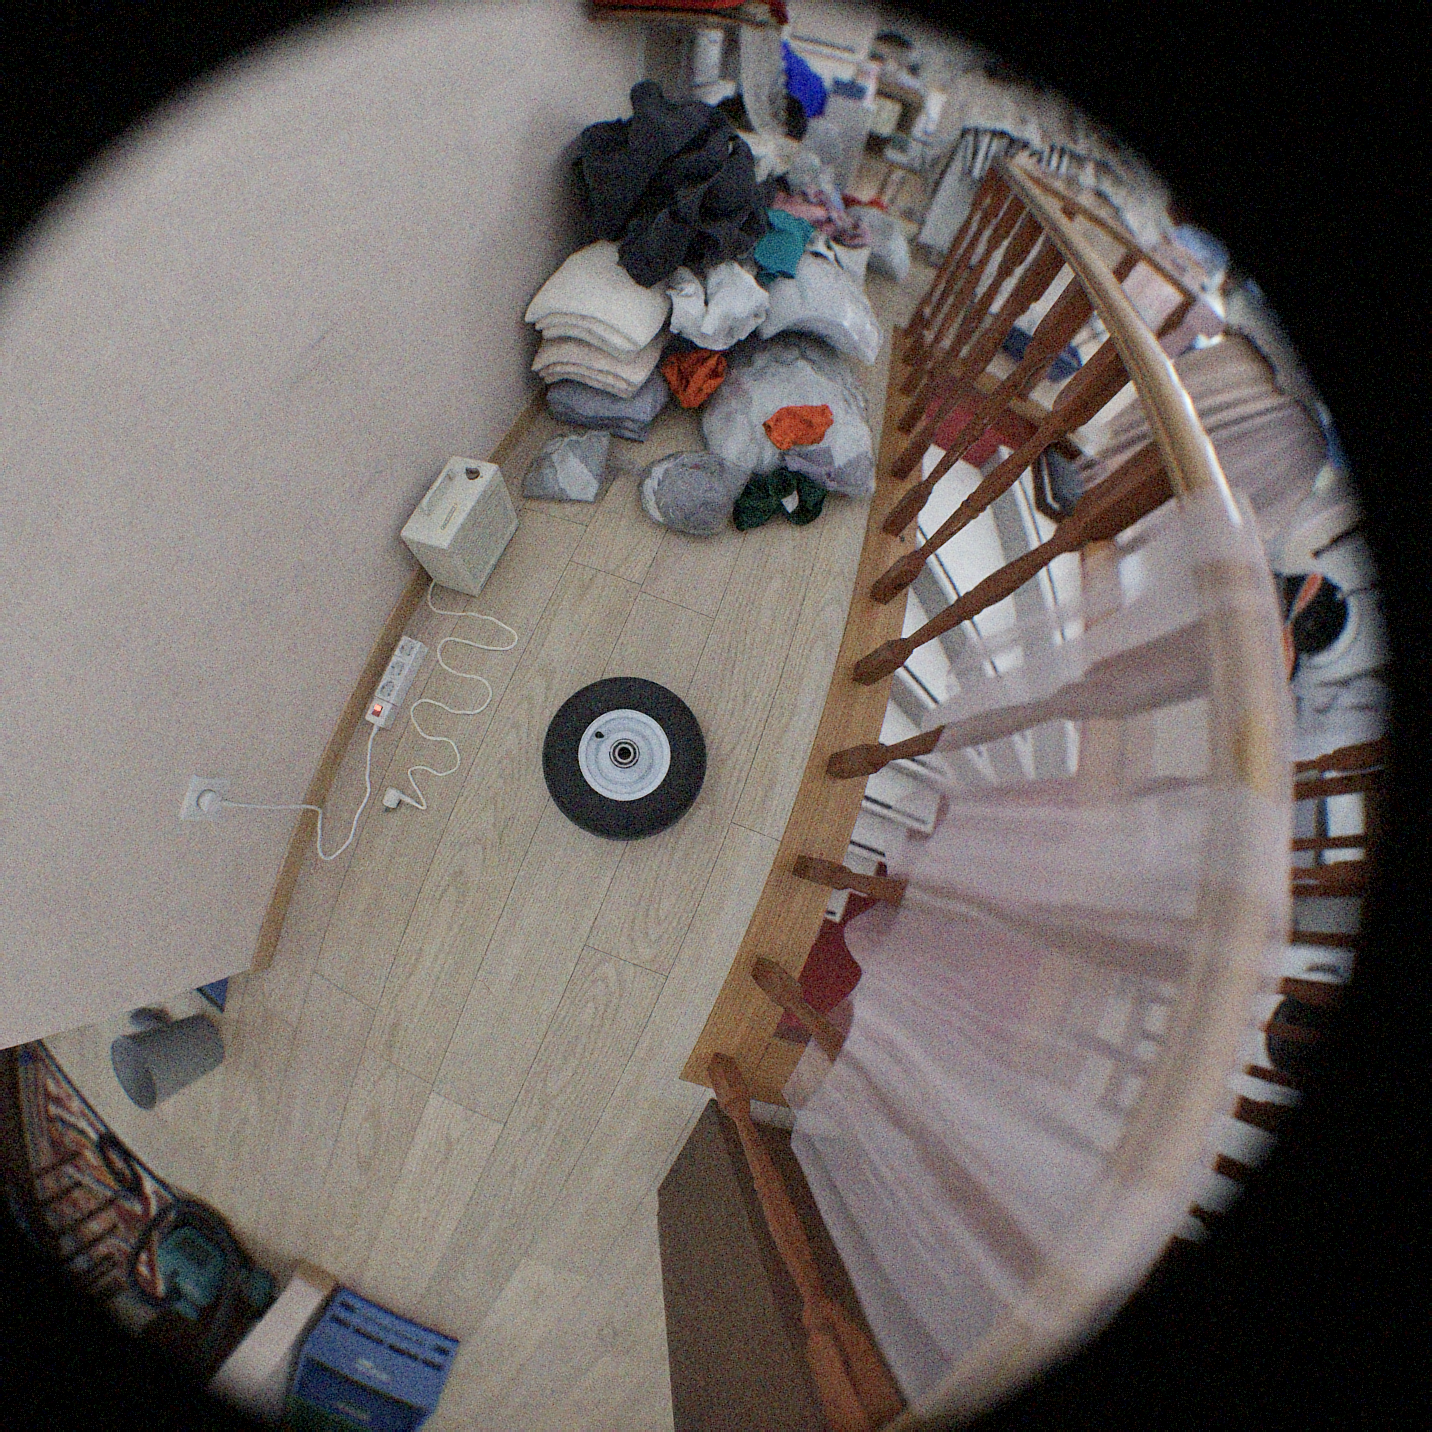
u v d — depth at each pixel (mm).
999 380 1213
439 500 822
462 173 442
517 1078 821
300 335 425
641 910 891
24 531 217
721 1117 734
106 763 402
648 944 877
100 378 222
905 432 1115
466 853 918
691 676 983
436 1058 829
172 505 386
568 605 1020
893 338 1237
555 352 895
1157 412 213
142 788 471
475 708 978
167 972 557
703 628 1004
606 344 840
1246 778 128
